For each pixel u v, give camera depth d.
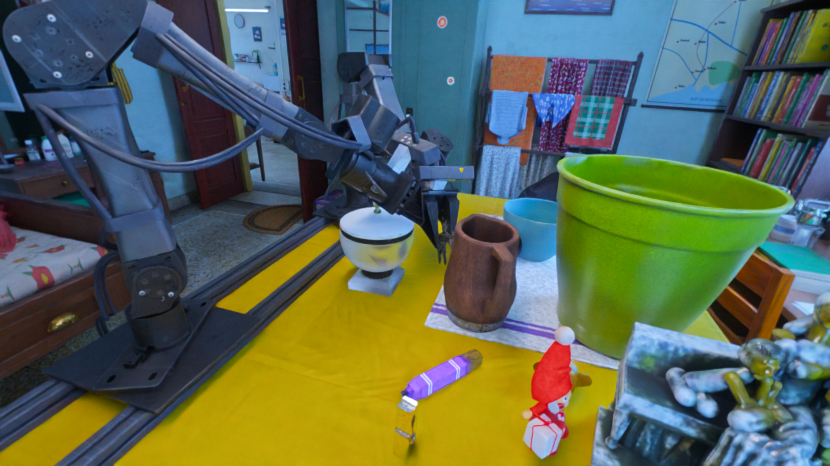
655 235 0.445
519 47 2.560
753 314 1.027
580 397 0.516
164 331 0.487
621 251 0.480
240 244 2.867
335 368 0.542
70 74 0.343
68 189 2.261
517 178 2.841
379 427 0.456
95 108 0.365
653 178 0.662
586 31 2.421
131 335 0.531
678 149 2.553
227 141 3.662
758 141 1.914
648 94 2.467
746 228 0.423
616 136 2.428
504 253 0.533
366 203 1.057
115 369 0.459
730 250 0.437
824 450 0.328
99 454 0.378
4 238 1.395
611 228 0.475
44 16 0.321
